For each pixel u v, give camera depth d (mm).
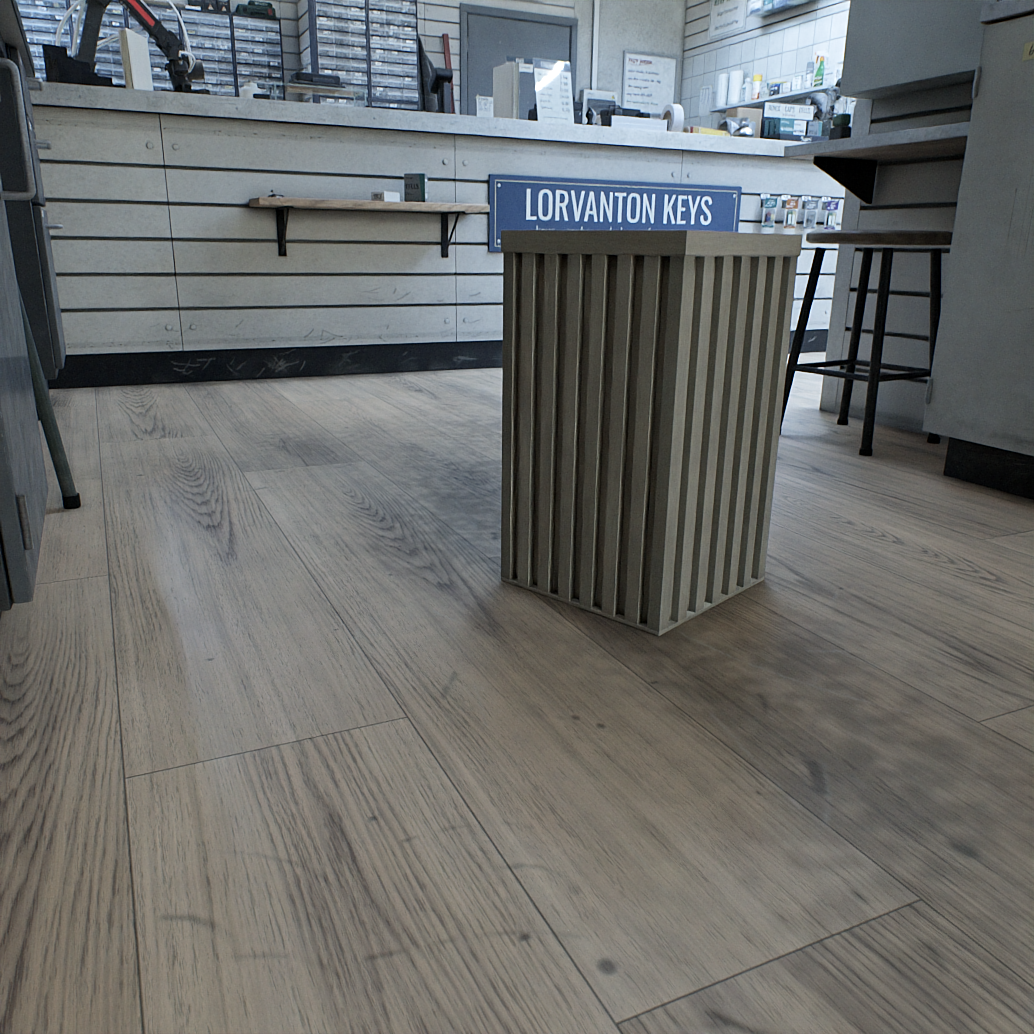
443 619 1039
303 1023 499
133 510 1440
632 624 1023
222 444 1916
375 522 1396
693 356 936
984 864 637
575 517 1057
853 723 824
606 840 657
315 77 2850
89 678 887
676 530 998
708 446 992
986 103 1496
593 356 978
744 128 3368
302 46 5802
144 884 605
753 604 1096
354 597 1100
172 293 2643
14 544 787
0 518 776
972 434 1595
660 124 3191
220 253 2668
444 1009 510
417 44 5230
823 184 3551
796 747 783
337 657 940
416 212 2896
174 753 760
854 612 1076
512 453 1099
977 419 1582
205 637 983
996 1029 502
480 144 2913
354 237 2824
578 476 1044
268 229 2707
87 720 810
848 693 880
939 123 1992
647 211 3237
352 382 2791
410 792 711
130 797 699
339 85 2886
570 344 997
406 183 2758
